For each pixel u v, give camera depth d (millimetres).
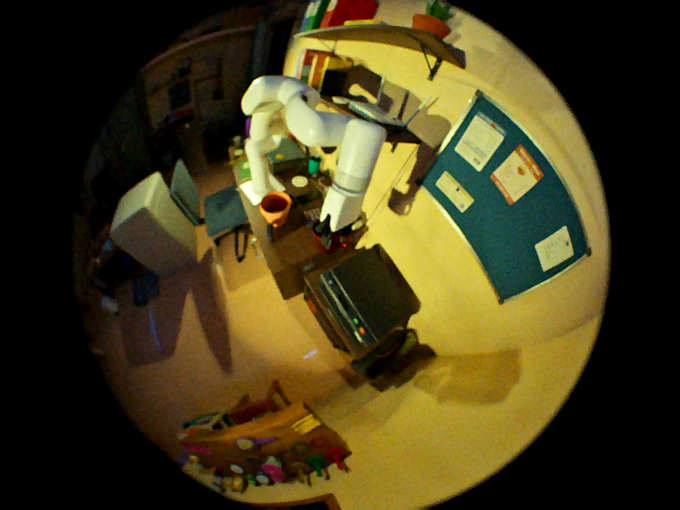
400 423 423
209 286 1192
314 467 247
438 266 621
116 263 581
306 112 224
